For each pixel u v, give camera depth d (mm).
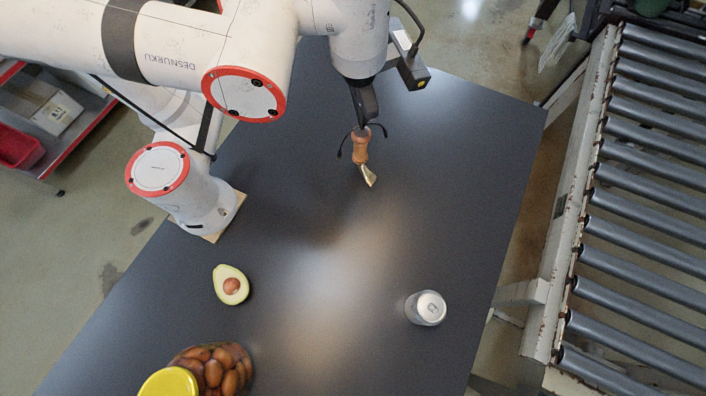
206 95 297
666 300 1457
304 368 642
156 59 273
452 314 684
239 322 674
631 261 1525
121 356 647
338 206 777
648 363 705
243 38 276
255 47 276
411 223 762
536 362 772
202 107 630
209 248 734
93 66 279
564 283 793
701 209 841
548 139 1787
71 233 1553
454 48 2047
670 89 1029
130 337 661
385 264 724
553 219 924
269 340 661
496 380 1327
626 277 777
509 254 1532
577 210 872
